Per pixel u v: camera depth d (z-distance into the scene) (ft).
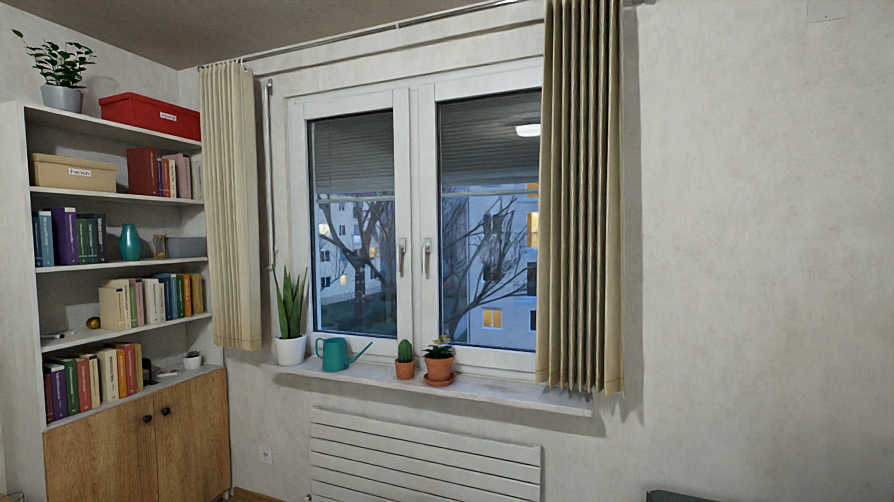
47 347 4.928
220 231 6.205
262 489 7.159
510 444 5.208
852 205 4.020
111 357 5.633
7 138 4.730
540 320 4.655
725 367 4.495
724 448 4.545
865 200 3.982
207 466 6.882
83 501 5.207
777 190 4.231
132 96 5.837
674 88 4.514
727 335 4.470
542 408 4.673
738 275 4.400
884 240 3.948
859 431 4.104
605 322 4.277
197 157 7.083
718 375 4.524
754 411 4.421
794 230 4.200
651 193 4.659
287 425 6.860
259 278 6.266
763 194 4.277
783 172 4.204
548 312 4.732
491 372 5.557
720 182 4.410
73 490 5.105
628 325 4.831
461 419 5.690
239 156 6.061
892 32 3.839
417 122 5.736
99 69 6.153
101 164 5.509
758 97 4.243
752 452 4.450
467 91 5.381
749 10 4.227
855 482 4.140
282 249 6.674
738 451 4.497
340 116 6.205
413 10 5.419
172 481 6.310
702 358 4.571
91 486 5.289
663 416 4.751
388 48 5.760
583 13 4.188
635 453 4.887
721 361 4.506
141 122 5.966
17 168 4.691
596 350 4.388
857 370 4.081
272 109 6.578
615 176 4.296
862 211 3.995
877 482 4.076
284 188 6.584
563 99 4.288
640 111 4.650
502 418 5.470
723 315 4.473
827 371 4.169
